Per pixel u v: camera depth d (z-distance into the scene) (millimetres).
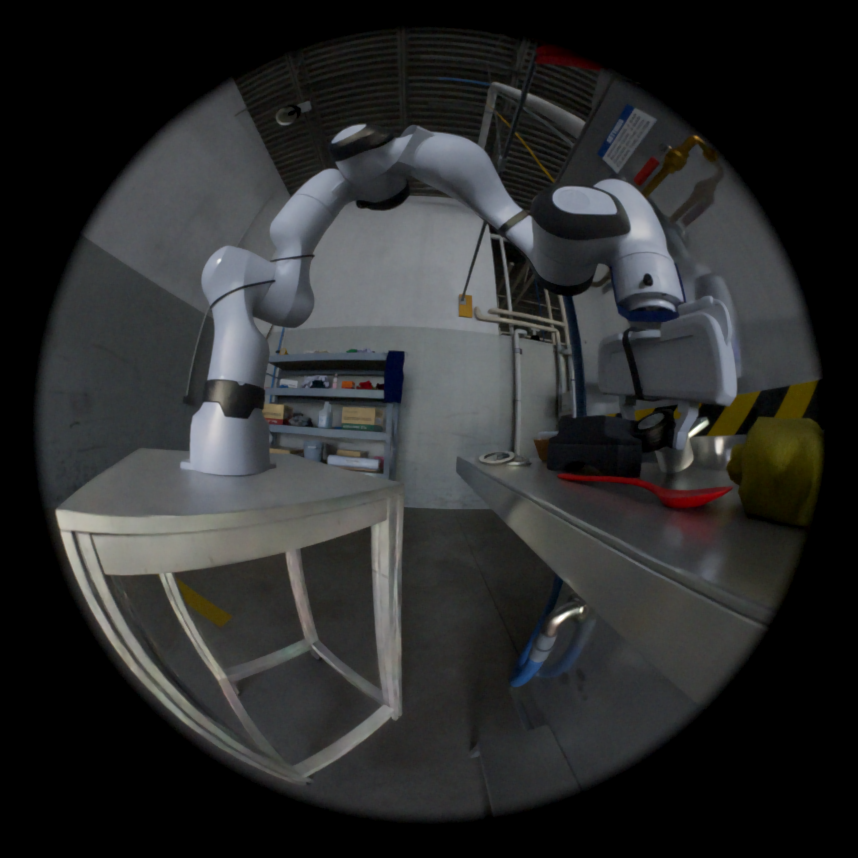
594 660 202
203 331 1976
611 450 153
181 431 1793
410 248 3086
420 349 2979
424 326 3001
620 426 170
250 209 1861
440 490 2878
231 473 237
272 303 301
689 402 103
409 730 241
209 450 222
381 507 310
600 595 50
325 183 226
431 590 1137
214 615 460
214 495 154
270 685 276
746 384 70
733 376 55
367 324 2979
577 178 274
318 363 2531
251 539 148
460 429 2932
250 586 795
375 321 2985
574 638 294
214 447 226
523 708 290
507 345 3024
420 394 2954
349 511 258
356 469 2249
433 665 565
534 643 332
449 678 493
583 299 424
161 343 1271
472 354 2999
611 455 152
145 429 1165
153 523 68
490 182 204
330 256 3040
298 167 1950
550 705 211
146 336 1004
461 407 2949
